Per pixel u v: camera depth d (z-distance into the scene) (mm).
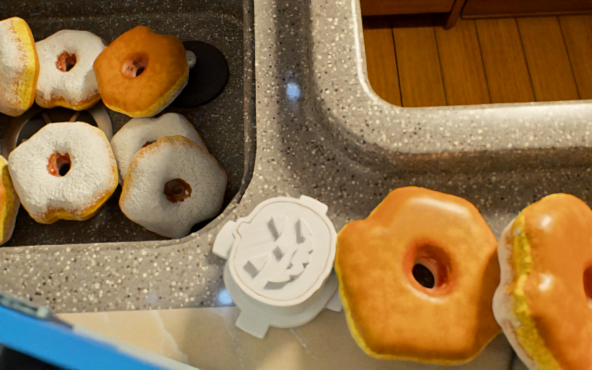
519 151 285
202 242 298
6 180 453
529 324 218
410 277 256
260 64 341
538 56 1426
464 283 252
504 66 1416
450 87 1395
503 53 1432
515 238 236
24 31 488
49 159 449
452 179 309
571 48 1434
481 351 272
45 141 446
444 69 1416
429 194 273
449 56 1431
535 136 286
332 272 281
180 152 440
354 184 310
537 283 221
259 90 334
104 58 494
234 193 499
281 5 358
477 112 292
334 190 309
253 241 261
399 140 286
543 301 217
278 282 251
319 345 275
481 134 287
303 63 341
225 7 565
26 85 485
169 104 536
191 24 572
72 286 290
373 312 246
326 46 310
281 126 325
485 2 1424
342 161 314
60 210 441
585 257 237
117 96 480
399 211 266
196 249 297
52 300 288
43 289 290
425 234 261
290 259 257
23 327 120
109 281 291
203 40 564
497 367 269
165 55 483
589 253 239
